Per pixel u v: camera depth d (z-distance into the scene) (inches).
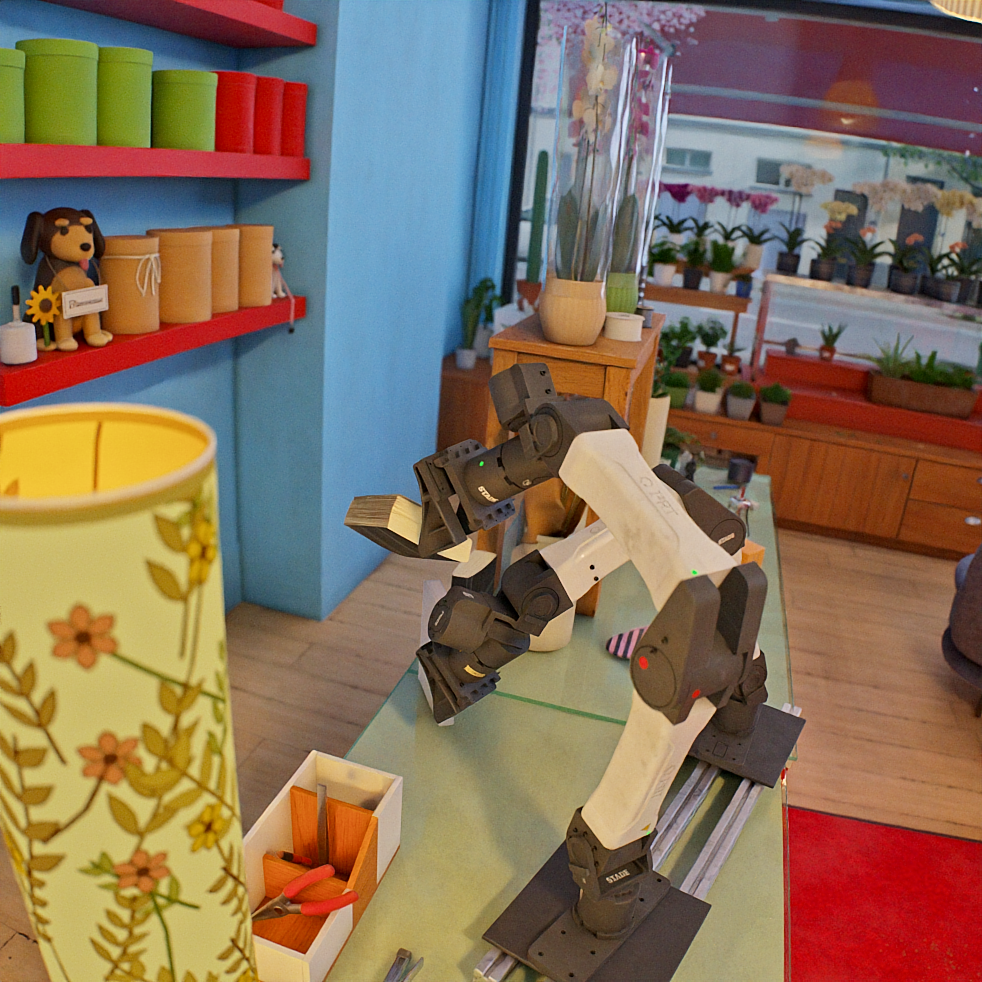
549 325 55.97
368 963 32.23
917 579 157.17
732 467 94.60
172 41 86.95
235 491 122.50
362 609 131.17
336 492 123.04
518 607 37.68
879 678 121.31
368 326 122.99
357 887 32.75
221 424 115.38
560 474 30.10
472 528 34.63
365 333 122.43
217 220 104.32
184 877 17.01
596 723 49.90
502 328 197.24
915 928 74.60
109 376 90.22
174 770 15.98
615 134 60.26
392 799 35.54
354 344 119.39
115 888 16.03
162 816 16.05
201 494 15.21
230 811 18.44
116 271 75.76
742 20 201.56
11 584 13.08
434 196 138.87
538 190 188.29
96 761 14.75
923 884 80.43
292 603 126.81
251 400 116.77
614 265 63.65
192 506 14.92
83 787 14.87
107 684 14.31
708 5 182.45
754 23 201.61
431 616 38.86
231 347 114.05
